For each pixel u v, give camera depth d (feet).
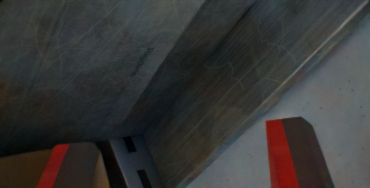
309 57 1.368
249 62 1.517
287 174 0.352
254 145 1.662
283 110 1.566
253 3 1.486
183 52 1.560
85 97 1.388
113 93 1.427
